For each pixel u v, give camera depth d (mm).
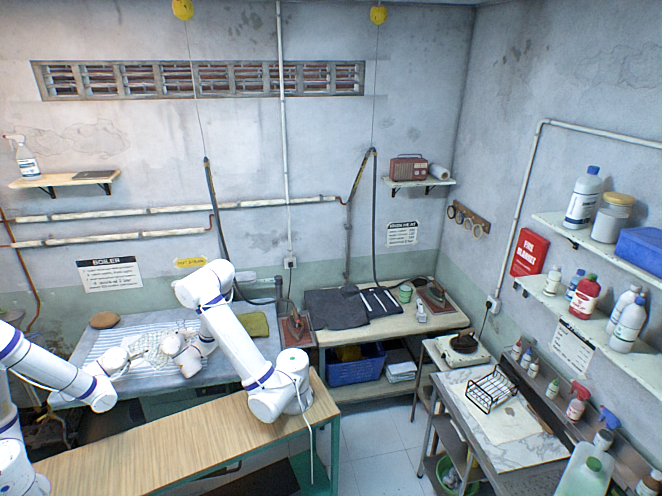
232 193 2436
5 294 2417
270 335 2408
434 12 2209
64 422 2279
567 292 1670
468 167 2482
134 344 2277
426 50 2295
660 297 1366
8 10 1809
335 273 2881
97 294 2550
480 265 2449
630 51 1391
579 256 1693
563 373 1846
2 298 2425
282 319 2550
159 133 2188
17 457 1394
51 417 2309
